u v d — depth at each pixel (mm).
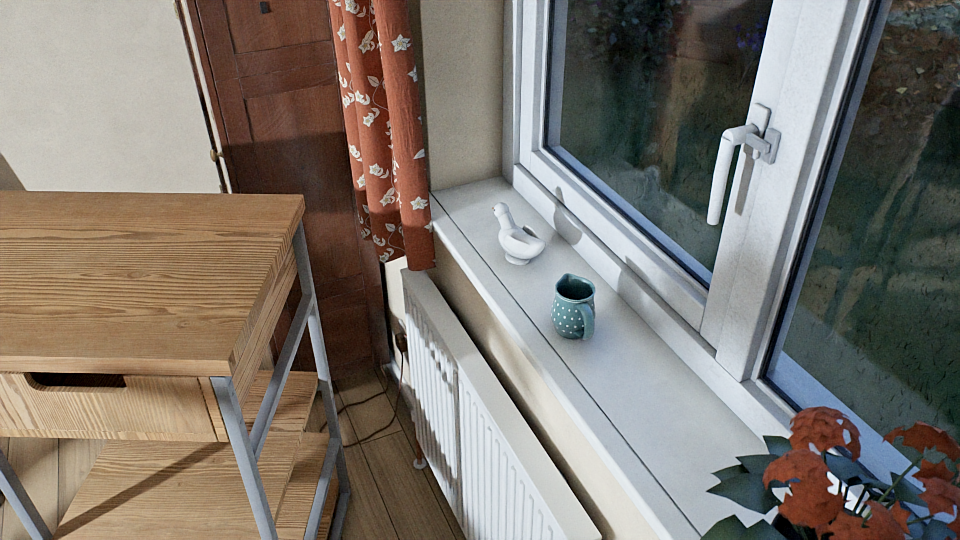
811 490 664
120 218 1456
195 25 1638
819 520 670
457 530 2011
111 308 1230
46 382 1312
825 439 736
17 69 2186
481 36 1446
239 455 1259
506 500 1394
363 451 2232
